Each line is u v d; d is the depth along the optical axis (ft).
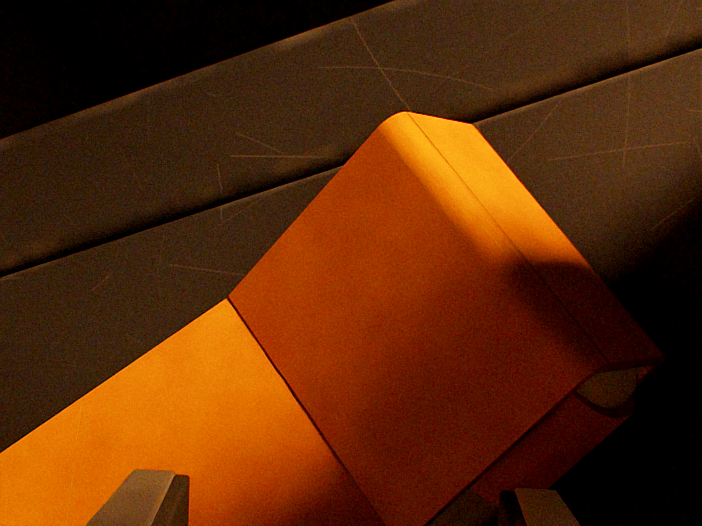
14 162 0.954
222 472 0.755
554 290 0.694
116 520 0.493
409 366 0.722
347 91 0.891
